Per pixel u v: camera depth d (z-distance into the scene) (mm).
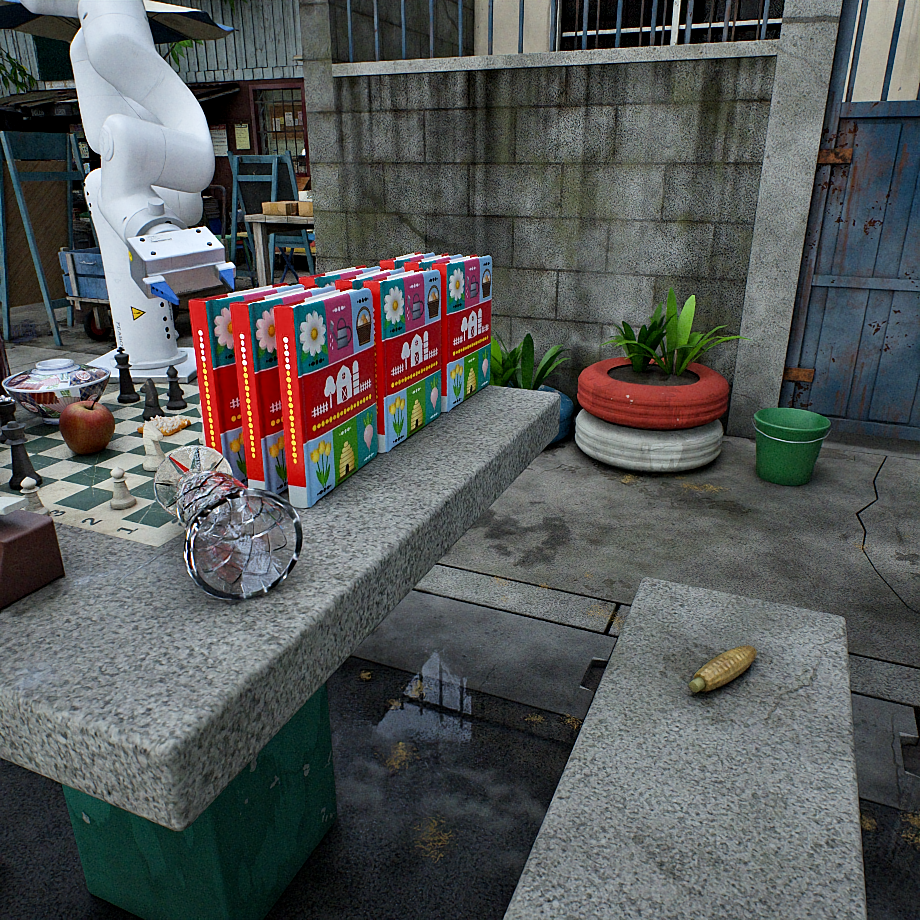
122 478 772
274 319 715
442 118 3153
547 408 1112
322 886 1176
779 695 946
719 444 2772
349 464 844
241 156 5391
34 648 554
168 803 473
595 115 2914
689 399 2594
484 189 3184
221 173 8351
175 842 1012
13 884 1179
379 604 691
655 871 711
